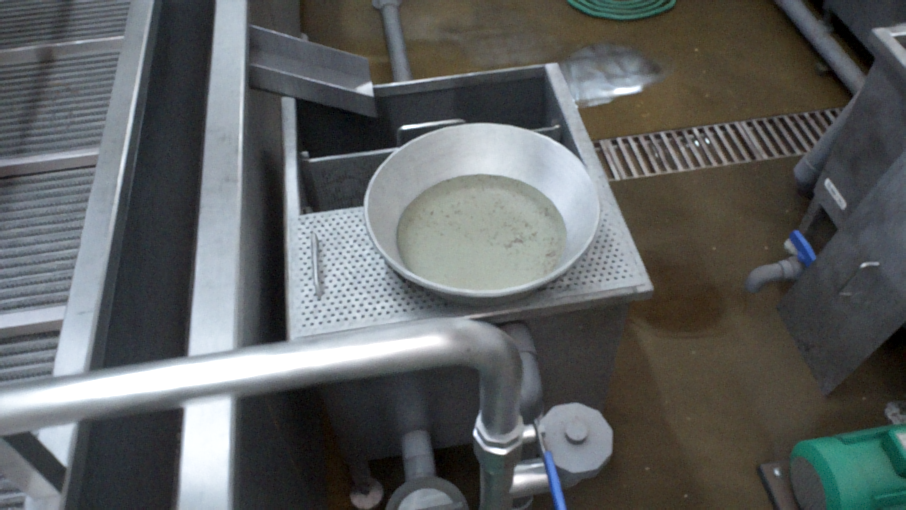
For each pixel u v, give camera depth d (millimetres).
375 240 1022
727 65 2469
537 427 829
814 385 1693
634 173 2158
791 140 2230
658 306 1846
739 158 2222
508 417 754
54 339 1263
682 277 1902
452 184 1202
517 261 1116
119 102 1130
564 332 1173
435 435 1363
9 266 1376
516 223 1166
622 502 1531
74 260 1376
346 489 1566
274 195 1341
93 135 1611
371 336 648
